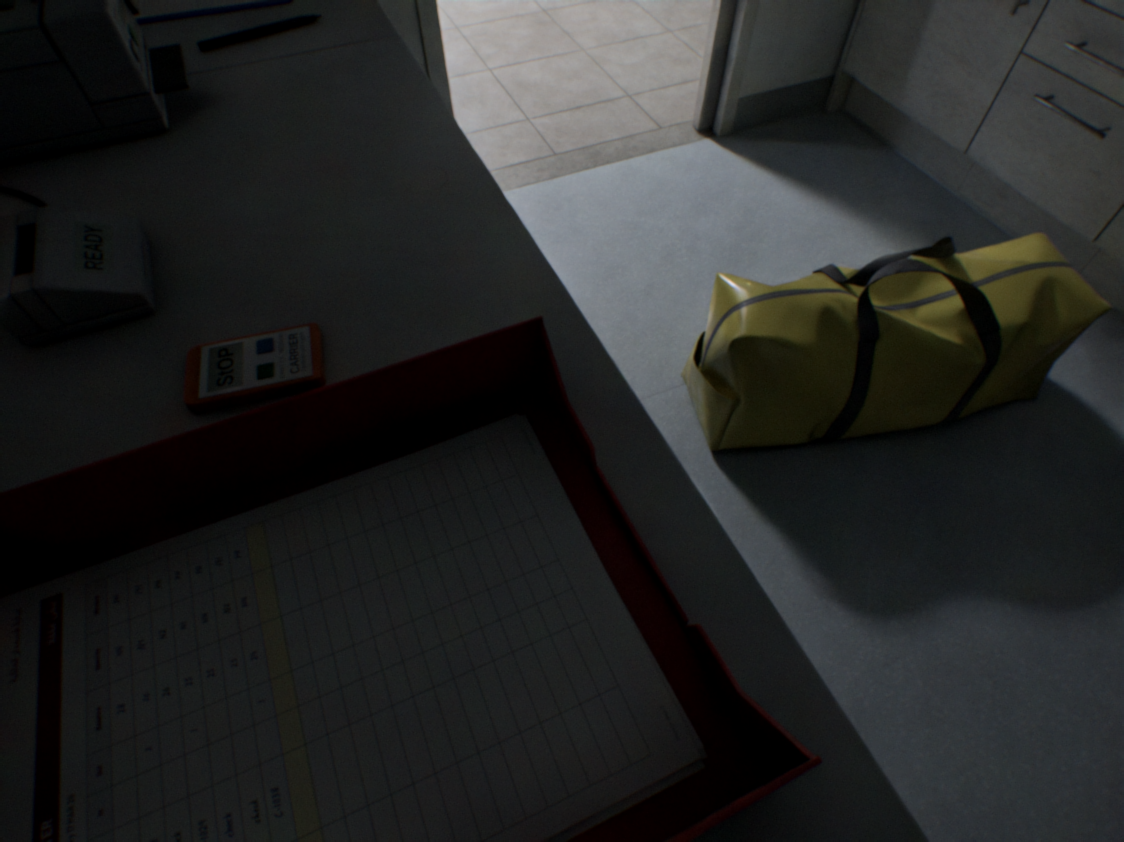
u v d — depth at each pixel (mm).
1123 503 1339
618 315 1666
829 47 2088
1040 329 1254
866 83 2056
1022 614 1200
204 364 420
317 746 288
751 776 285
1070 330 1249
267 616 323
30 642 315
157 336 448
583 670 308
